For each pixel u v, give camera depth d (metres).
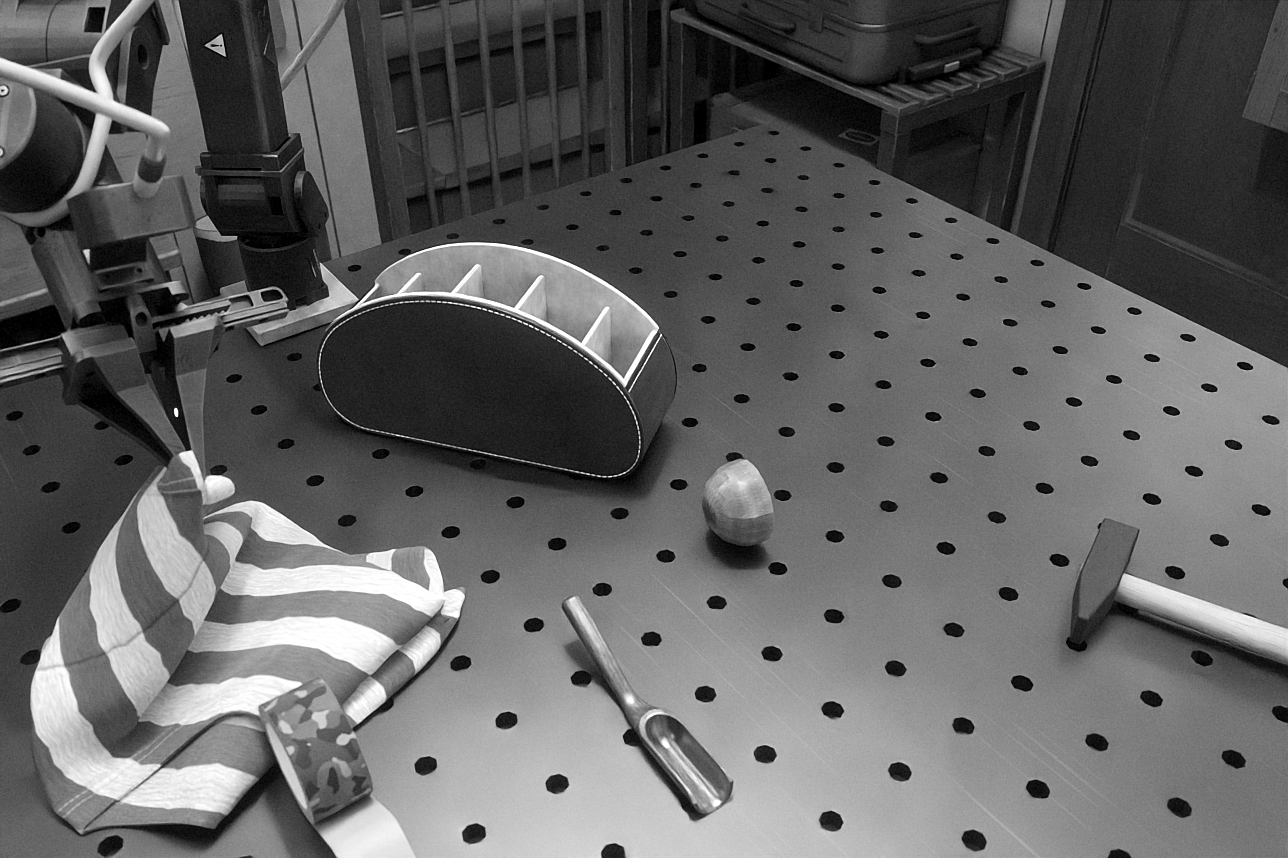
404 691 0.668
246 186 0.883
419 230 2.538
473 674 0.678
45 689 0.606
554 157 2.525
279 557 0.719
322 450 0.845
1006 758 0.632
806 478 0.821
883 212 1.145
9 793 0.613
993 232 1.113
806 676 0.678
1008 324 0.993
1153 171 2.085
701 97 2.836
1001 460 0.837
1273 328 1.999
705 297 1.016
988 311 0.999
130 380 0.586
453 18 2.739
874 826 0.599
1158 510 0.794
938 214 1.142
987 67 2.119
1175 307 2.139
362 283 1.034
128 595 0.609
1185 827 0.598
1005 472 0.826
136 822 0.594
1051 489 0.815
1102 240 2.214
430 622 0.689
